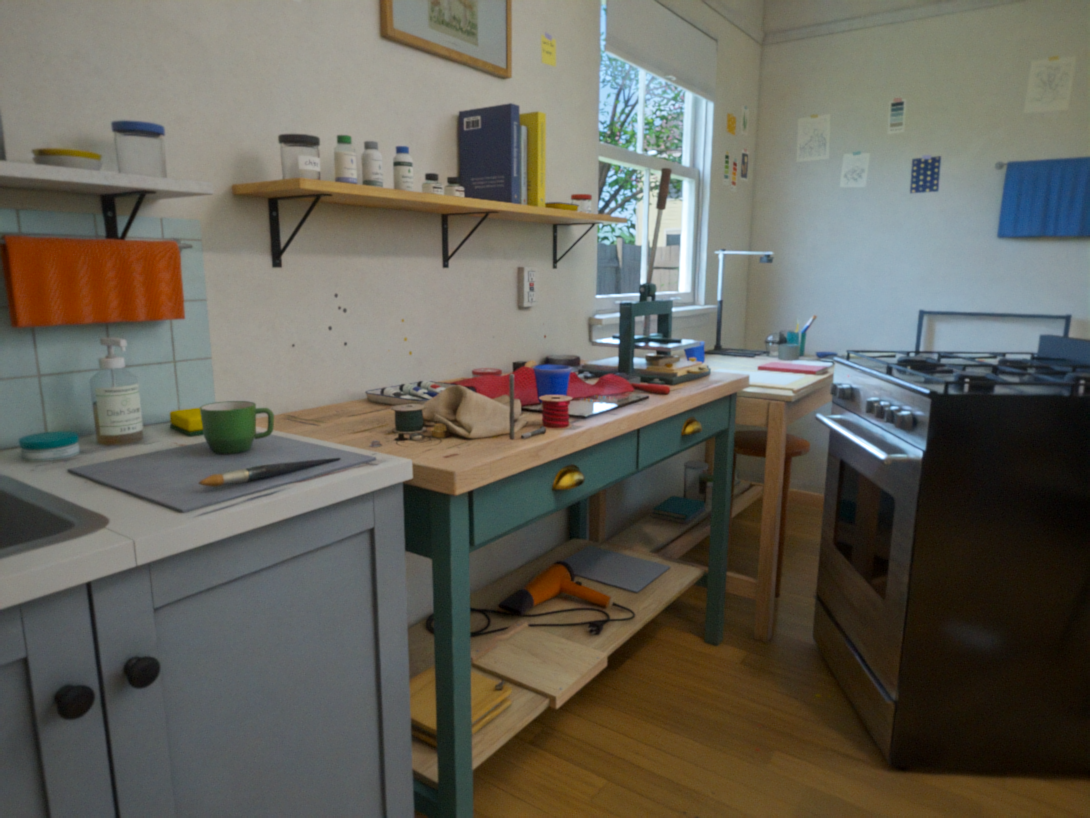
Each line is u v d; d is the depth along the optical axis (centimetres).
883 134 330.2
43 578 70.3
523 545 236.1
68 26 114.9
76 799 77.2
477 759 139.7
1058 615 161.0
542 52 214.3
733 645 229.3
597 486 153.5
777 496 221.5
